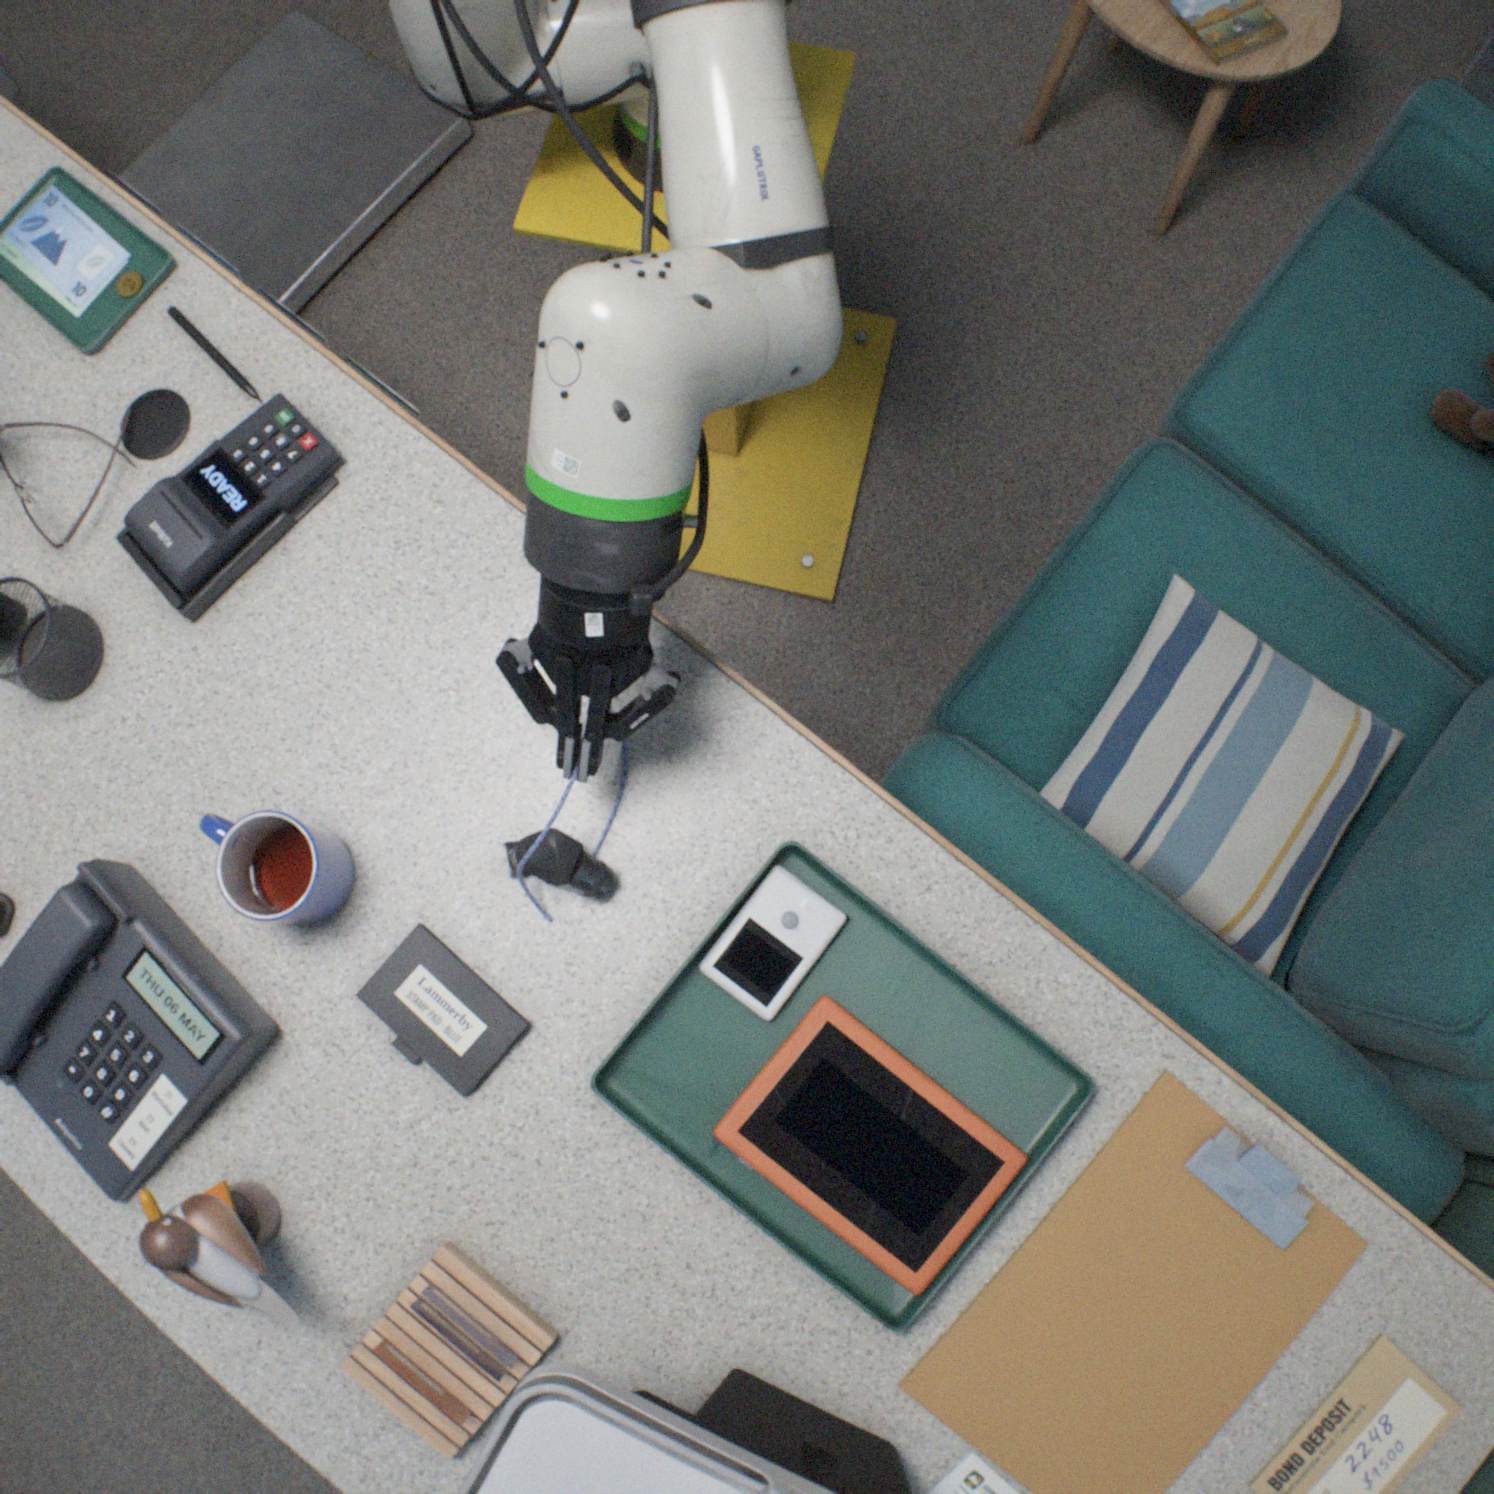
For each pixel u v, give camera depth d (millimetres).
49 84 2199
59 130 2178
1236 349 1626
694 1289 962
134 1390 1795
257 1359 950
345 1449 938
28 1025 926
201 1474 1773
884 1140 961
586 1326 957
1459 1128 1235
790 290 798
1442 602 1563
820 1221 955
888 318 2072
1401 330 1619
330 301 2100
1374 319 1622
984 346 2079
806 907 992
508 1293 955
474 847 1021
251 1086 989
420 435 1081
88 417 1088
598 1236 969
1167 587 1560
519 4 749
